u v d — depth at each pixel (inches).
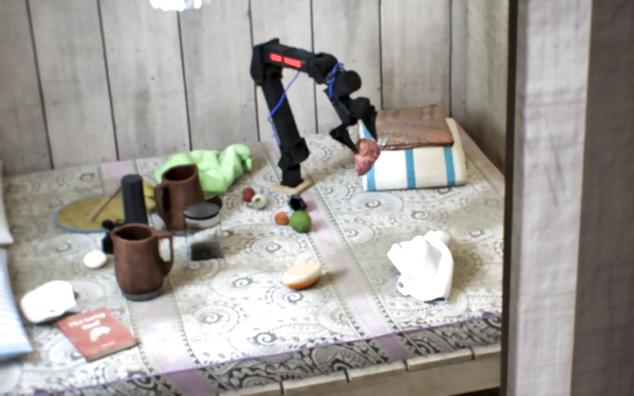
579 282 53.32
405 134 160.84
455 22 173.92
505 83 163.36
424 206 153.49
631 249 53.27
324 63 145.69
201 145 172.21
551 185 49.66
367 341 131.68
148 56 164.85
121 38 162.91
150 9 162.23
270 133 173.85
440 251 139.77
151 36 163.80
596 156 50.83
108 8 160.80
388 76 174.66
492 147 171.71
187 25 164.46
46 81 162.72
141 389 127.11
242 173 162.85
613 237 52.76
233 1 164.64
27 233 150.54
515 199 50.28
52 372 125.89
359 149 147.49
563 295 52.13
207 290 138.13
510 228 51.46
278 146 156.04
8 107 162.99
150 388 127.38
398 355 133.56
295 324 131.75
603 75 49.30
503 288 53.38
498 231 147.74
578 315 54.06
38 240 149.04
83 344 128.29
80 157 168.33
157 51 164.87
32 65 161.42
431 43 174.16
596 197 51.68
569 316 52.67
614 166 51.25
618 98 49.92
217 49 166.90
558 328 52.80
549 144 48.83
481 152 168.80
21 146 165.68
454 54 175.97
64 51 161.63
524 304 51.82
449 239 141.63
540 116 48.19
